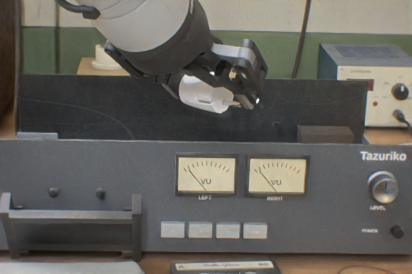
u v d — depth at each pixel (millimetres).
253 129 1143
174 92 870
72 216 803
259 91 799
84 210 880
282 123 1142
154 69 747
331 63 1343
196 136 1143
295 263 903
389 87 1314
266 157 865
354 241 901
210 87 844
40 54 1474
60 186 872
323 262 907
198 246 896
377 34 1495
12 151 860
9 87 1376
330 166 877
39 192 873
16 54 1138
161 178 873
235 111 1135
